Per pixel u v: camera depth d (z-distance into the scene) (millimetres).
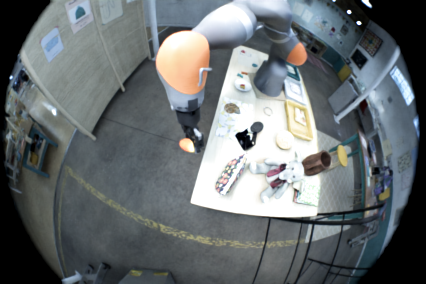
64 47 421
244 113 780
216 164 631
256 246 1058
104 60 1074
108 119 1508
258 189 596
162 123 1578
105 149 1330
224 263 948
